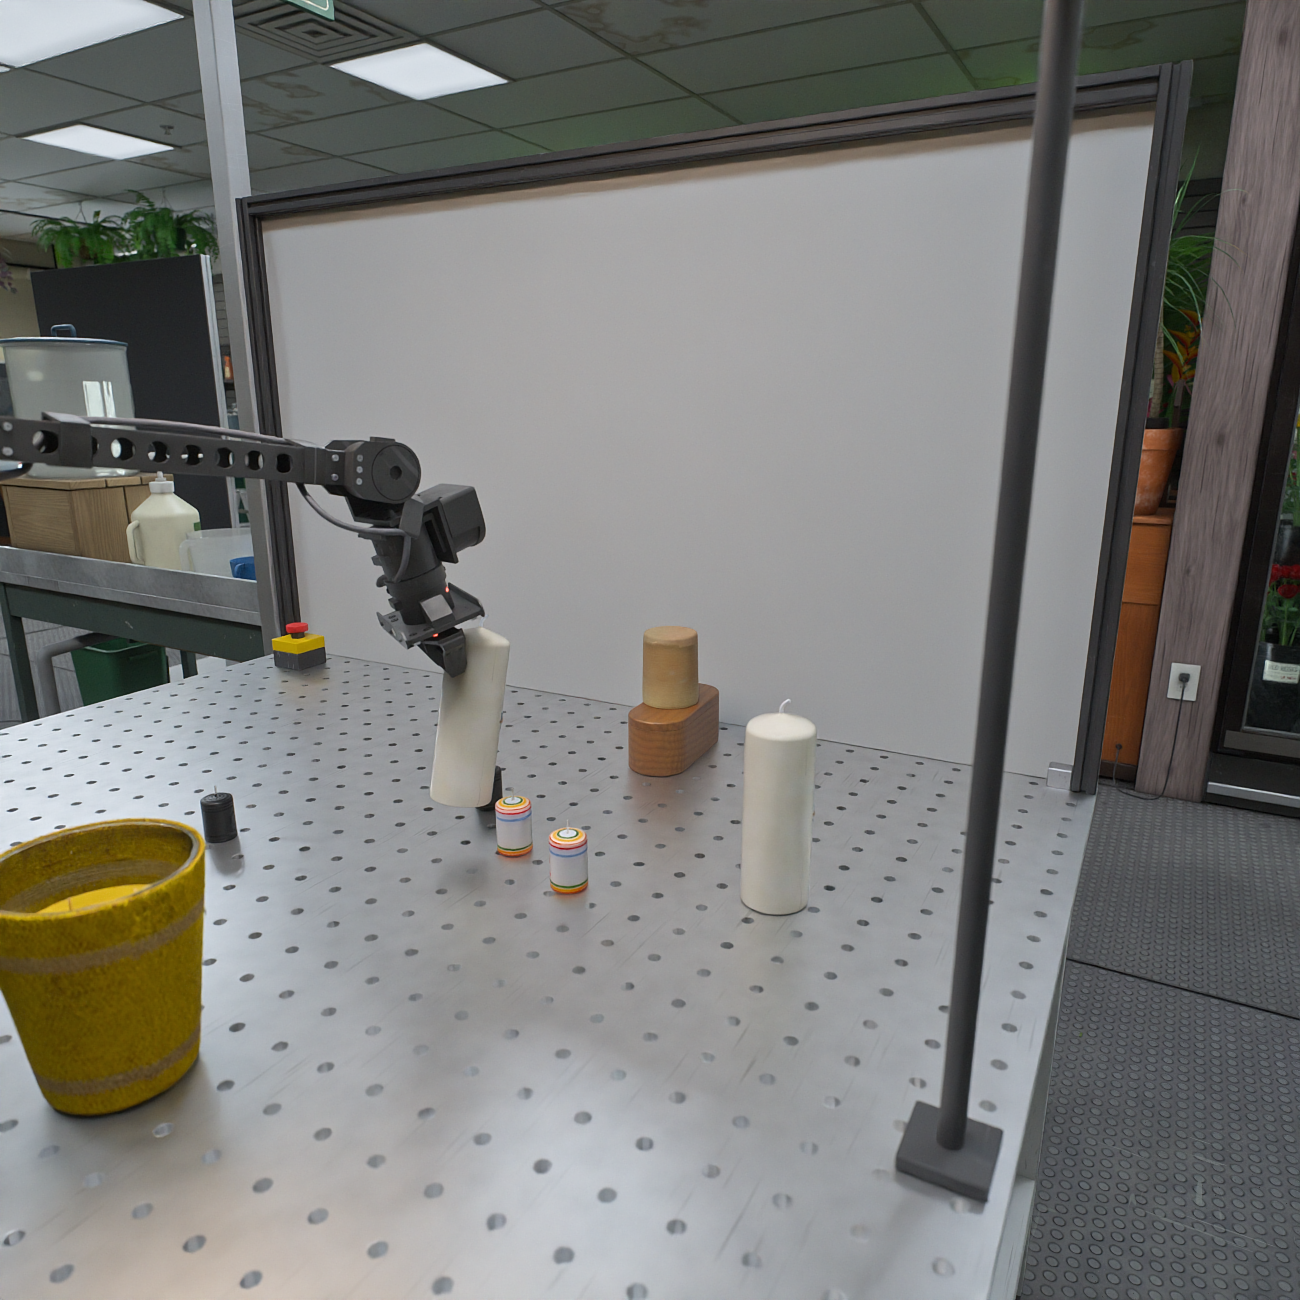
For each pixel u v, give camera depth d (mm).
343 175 6207
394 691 1651
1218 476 2944
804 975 837
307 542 1848
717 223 1314
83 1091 658
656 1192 607
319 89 4488
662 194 1342
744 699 1465
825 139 1197
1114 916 2484
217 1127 661
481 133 5226
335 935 899
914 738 1348
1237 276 2806
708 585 1450
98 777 1274
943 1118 624
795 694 1421
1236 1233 1544
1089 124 1081
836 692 1389
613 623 1549
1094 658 1181
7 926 606
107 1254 563
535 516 1574
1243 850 2849
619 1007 793
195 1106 681
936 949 877
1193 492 2986
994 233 1152
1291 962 2281
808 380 1303
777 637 1414
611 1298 536
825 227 1246
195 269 2910
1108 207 1090
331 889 987
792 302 1289
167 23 3669
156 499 2377
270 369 1773
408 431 1663
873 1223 585
